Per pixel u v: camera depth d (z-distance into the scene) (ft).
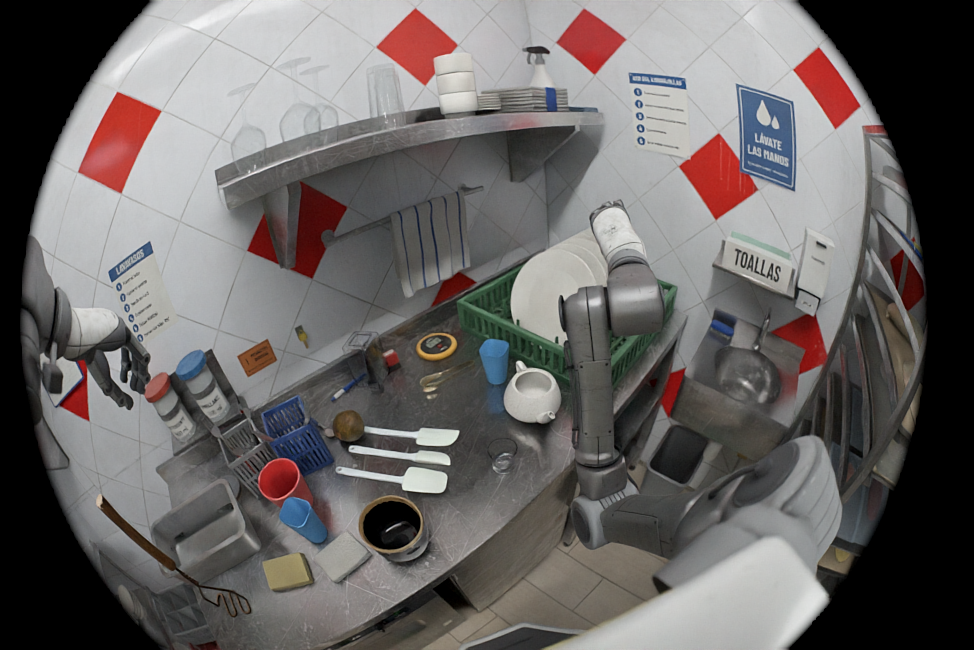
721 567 0.288
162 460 2.015
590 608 3.178
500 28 2.924
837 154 1.286
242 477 2.019
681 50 2.098
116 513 0.635
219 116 1.673
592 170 3.730
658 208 3.327
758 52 1.426
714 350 2.950
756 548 0.280
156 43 0.820
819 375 2.112
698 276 3.287
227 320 2.324
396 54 2.406
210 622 0.989
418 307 3.664
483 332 3.434
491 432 2.560
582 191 3.982
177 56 1.089
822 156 1.473
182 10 0.788
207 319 2.187
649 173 3.205
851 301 1.578
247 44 1.501
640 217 3.555
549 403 2.465
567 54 3.067
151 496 1.893
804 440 0.489
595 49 2.790
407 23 2.293
